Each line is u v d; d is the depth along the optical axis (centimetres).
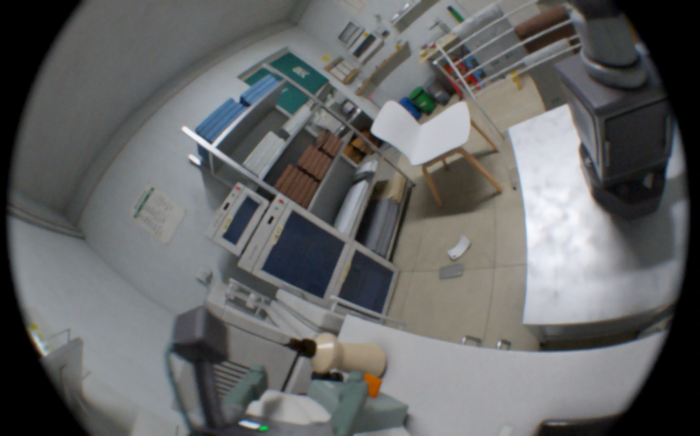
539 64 53.8
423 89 236.3
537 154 33.8
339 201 188.8
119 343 30.8
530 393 10.1
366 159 363.5
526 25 44.3
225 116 106.9
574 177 23.5
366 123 346.2
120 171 84.4
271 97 135.2
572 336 29.6
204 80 132.4
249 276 131.2
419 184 189.9
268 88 128.2
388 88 271.5
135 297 70.8
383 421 15.8
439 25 161.3
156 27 53.6
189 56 112.4
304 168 134.5
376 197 192.5
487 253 97.4
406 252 154.8
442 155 108.4
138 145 94.9
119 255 77.2
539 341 44.7
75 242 44.4
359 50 225.5
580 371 6.5
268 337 38.9
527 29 45.5
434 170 181.3
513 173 104.7
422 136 139.4
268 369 36.4
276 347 39.1
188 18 73.5
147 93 94.3
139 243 89.1
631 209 9.0
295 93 192.7
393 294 140.2
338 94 310.6
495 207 107.1
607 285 11.5
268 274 96.9
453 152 101.4
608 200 14.3
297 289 98.9
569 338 30.2
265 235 100.7
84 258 45.9
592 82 8.7
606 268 12.7
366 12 176.7
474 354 19.5
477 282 93.4
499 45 67.8
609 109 7.0
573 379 6.7
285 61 194.0
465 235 117.3
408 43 199.1
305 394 32.3
